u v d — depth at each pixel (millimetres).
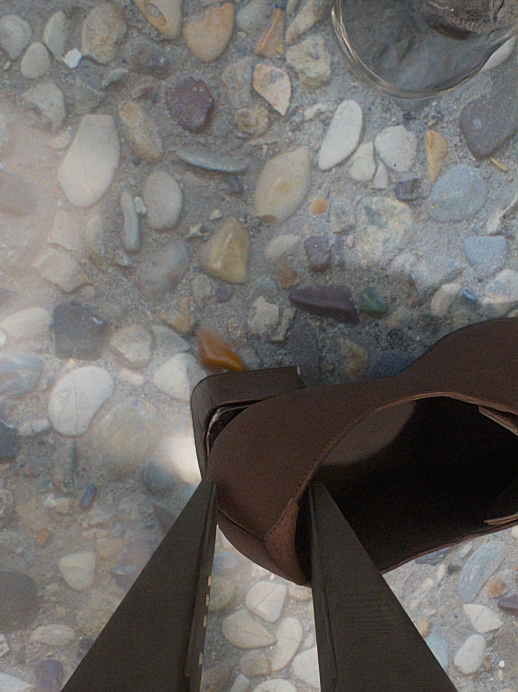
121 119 274
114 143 275
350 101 289
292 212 292
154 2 269
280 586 319
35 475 291
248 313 296
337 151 291
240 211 288
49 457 291
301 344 302
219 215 287
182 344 293
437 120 297
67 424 290
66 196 275
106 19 267
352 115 290
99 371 289
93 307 284
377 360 310
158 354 292
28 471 290
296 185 291
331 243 297
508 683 350
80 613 305
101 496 298
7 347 281
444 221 305
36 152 271
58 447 291
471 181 304
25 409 286
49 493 293
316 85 285
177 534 169
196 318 292
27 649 303
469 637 342
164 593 146
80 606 304
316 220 294
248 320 296
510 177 307
